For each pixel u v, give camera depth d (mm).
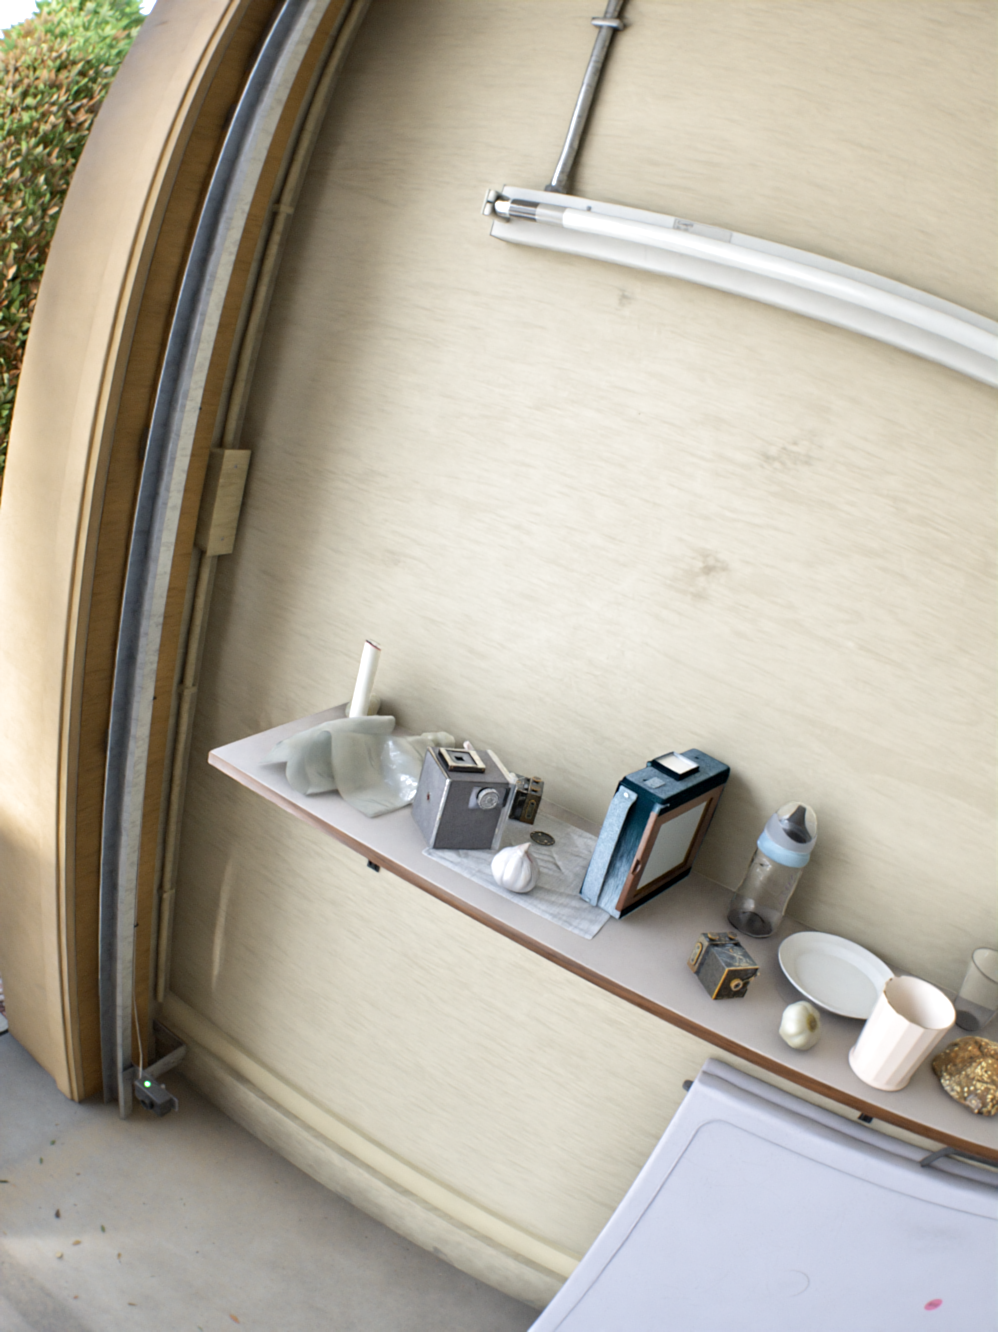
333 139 1130
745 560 996
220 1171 1505
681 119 903
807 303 861
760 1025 840
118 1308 1082
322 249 1177
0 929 1507
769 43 813
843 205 843
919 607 910
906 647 926
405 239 1113
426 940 1331
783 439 946
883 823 975
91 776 1304
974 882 930
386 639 1254
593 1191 1286
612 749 1124
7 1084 1487
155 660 1202
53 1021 1461
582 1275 1154
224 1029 1632
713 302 947
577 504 1080
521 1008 1273
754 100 852
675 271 921
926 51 707
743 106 861
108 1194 1345
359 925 1391
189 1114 1615
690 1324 1079
